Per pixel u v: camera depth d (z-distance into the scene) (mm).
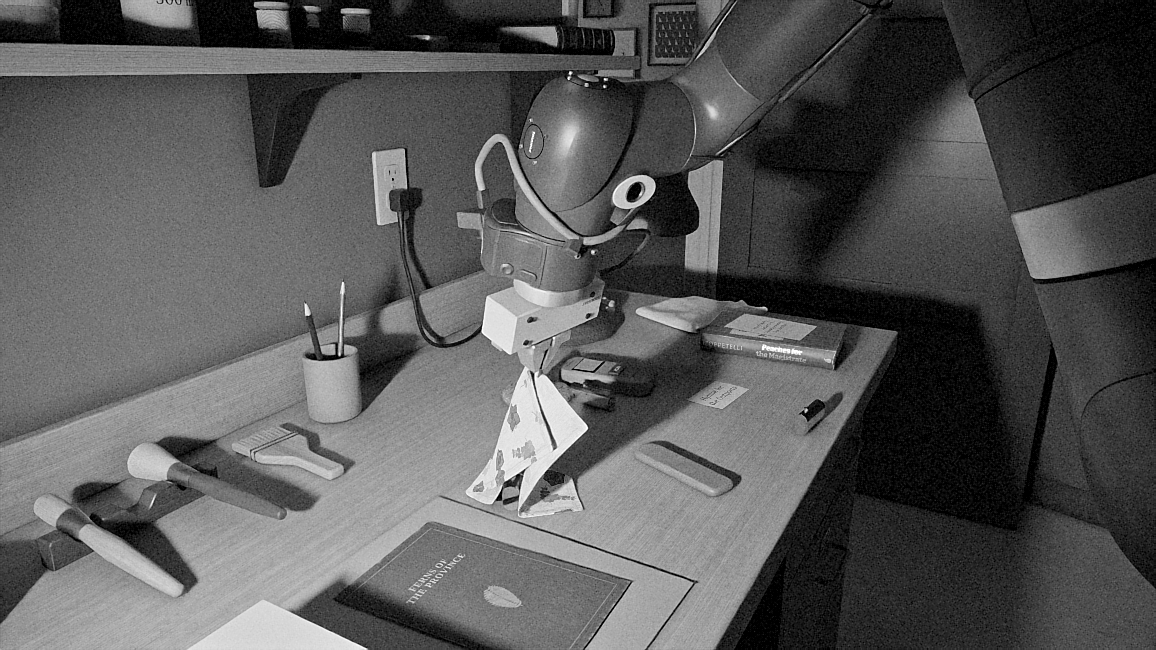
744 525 833
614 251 6086
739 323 1373
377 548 786
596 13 8837
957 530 2453
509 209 712
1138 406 314
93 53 648
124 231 907
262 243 1075
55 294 852
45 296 844
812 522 1191
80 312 878
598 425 1062
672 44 8508
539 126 638
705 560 774
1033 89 315
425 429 1049
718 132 700
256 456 957
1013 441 2381
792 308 2623
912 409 2517
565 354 1321
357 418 1081
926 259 2383
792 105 2458
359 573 748
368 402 1132
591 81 638
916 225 2372
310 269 1154
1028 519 2514
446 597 711
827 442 1016
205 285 1008
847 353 1330
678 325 1438
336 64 870
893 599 2136
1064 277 341
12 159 797
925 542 2391
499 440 851
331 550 788
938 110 2266
